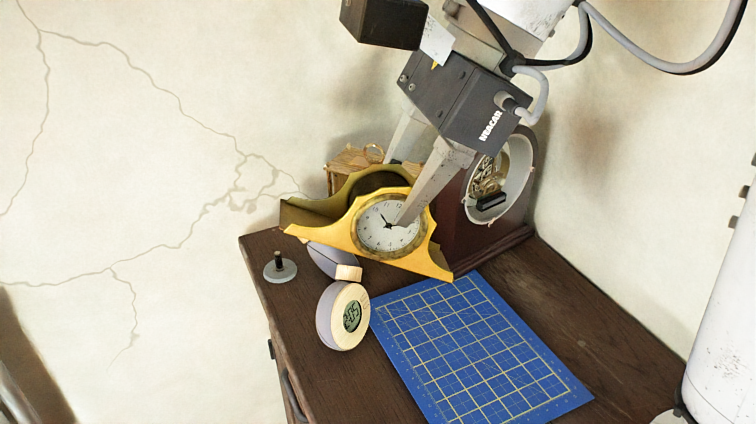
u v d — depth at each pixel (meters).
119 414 0.953
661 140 0.562
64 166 0.684
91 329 0.832
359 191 0.464
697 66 0.300
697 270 0.563
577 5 0.388
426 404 0.559
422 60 0.437
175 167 0.751
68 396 0.882
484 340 0.629
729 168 0.502
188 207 0.793
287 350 0.627
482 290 0.699
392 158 0.479
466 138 0.381
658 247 0.602
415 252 0.467
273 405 1.131
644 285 0.636
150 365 0.924
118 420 0.960
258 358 1.034
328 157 0.856
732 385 0.240
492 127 0.381
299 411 0.684
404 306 0.677
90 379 0.883
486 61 0.384
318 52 0.754
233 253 0.874
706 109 0.507
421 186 0.414
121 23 0.627
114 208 0.744
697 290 0.569
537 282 0.716
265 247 0.786
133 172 0.728
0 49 0.589
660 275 0.610
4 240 0.701
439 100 0.392
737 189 0.500
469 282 0.712
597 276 0.707
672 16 0.514
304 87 0.773
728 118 0.490
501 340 0.629
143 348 0.897
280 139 0.800
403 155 0.480
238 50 0.703
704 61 0.294
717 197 0.520
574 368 0.600
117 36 0.633
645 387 0.578
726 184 0.508
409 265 0.473
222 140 0.761
